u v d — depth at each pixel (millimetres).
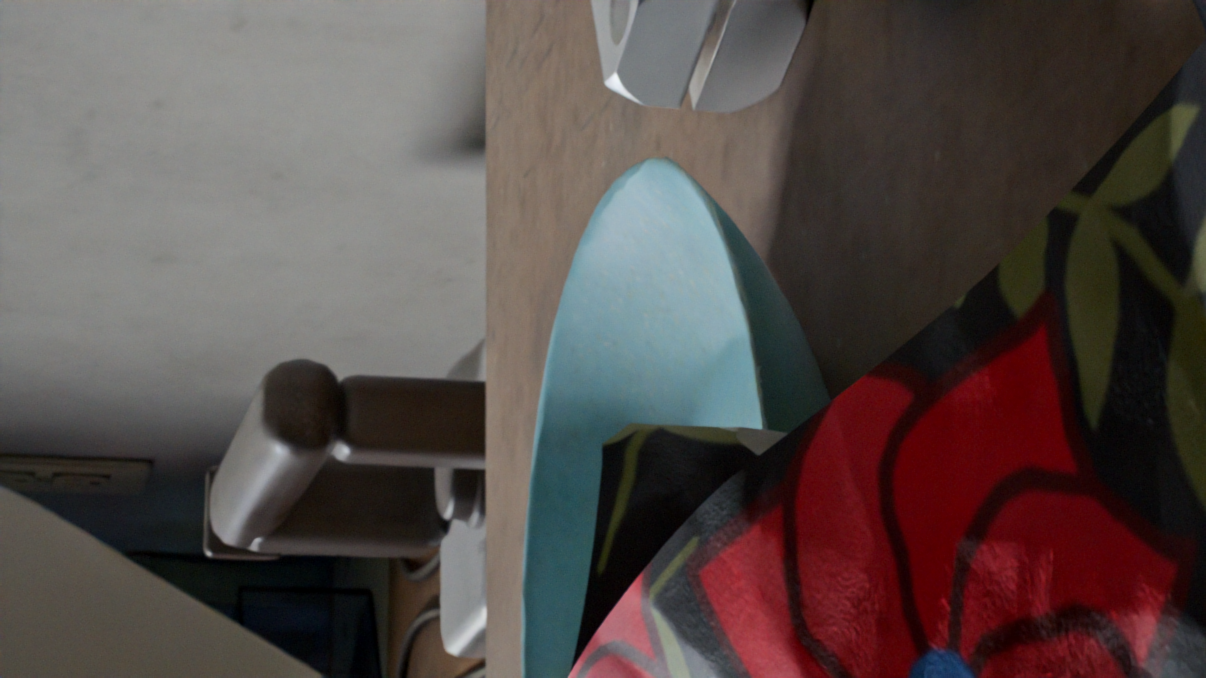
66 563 61
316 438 622
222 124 705
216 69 662
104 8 618
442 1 617
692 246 312
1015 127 246
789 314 275
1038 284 153
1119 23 224
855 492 169
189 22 628
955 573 159
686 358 330
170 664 60
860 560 169
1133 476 143
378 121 705
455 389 642
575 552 353
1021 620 153
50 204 777
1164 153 140
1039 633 151
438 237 820
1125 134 145
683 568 185
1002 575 155
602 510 248
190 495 1268
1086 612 147
